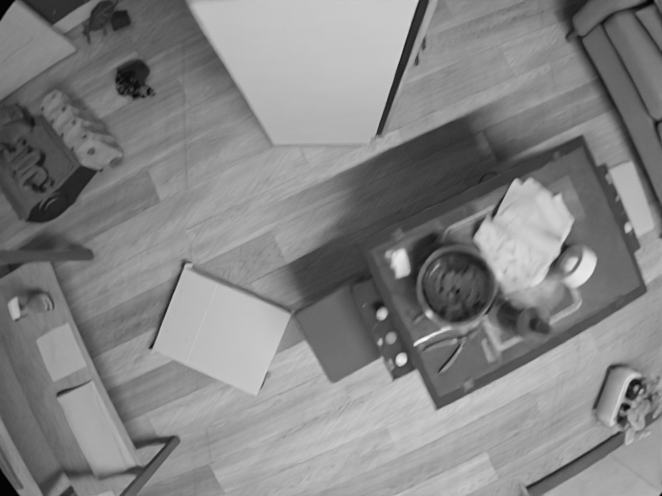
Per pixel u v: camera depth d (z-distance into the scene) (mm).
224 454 1715
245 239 1736
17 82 1701
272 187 1742
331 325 1277
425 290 1057
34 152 1462
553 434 1717
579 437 1717
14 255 1227
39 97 1751
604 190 1099
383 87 1134
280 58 949
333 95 1194
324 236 1737
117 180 1742
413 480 1713
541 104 1750
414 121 1748
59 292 1446
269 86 1118
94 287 1731
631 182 1288
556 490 1538
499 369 1088
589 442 1716
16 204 1490
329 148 1745
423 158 1744
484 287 1031
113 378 1722
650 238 1737
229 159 1744
